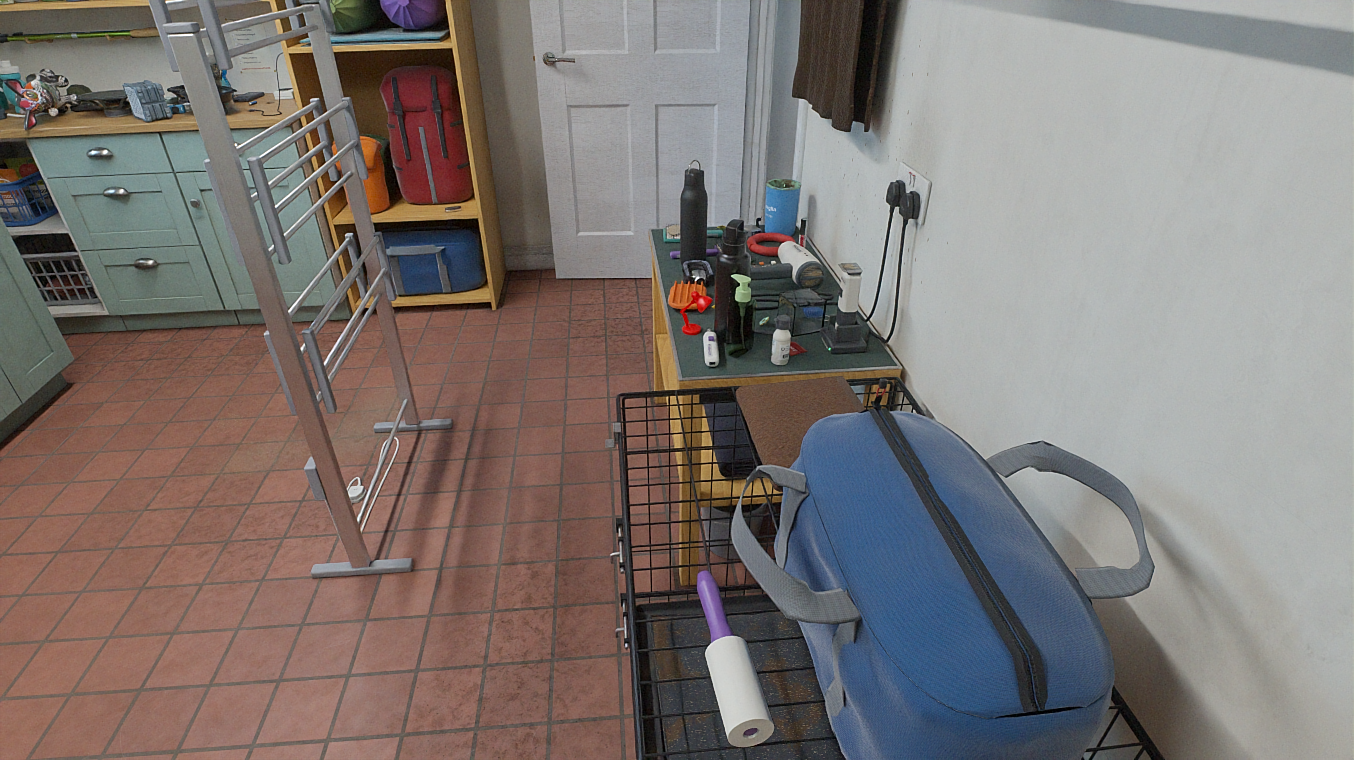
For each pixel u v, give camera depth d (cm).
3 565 182.8
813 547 77.3
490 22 287.7
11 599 173.2
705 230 184.3
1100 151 86.3
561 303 313.5
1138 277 81.3
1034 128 99.4
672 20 275.1
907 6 137.5
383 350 279.1
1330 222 58.6
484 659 158.6
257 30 281.1
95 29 275.3
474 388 254.8
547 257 342.8
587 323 297.0
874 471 78.8
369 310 196.3
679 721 140.0
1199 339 73.1
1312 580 61.9
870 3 145.4
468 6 277.6
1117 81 82.6
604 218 318.6
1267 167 64.1
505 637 163.6
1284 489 64.3
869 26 147.3
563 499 204.0
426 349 279.4
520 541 189.8
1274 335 64.5
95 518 198.1
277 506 202.2
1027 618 61.6
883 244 157.0
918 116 135.8
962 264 122.3
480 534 192.2
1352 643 58.5
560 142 300.1
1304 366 61.7
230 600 173.1
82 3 248.7
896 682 60.5
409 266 298.8
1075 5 89.0
